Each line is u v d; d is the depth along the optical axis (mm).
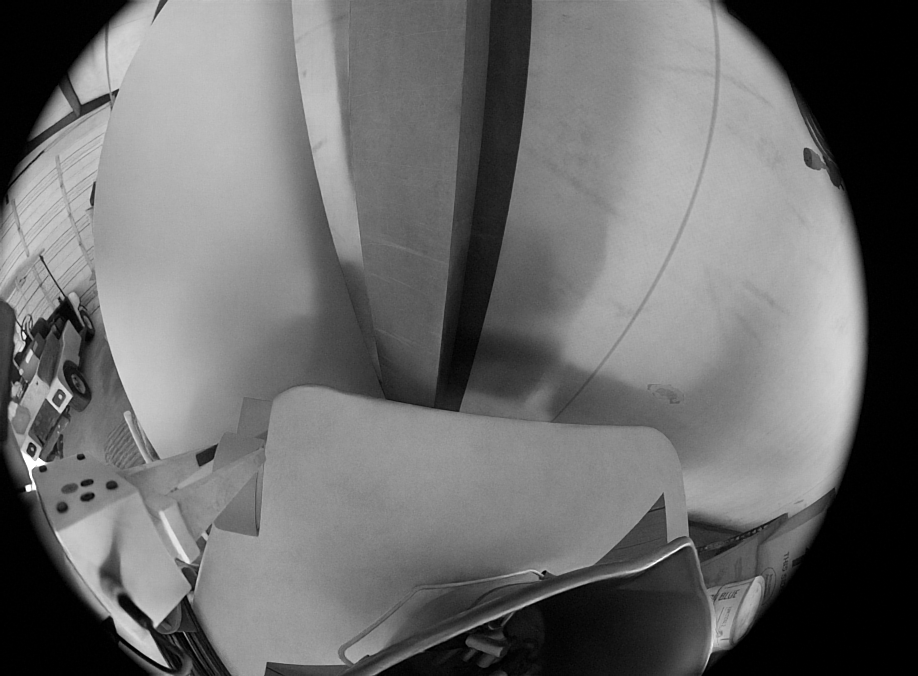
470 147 366
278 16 216
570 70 233
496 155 393
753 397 268
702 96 109
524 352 701
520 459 382
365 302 980
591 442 394
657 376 476
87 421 733
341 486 342
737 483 353
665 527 236
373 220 326
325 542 273
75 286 1304
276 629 143
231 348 527
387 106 207
